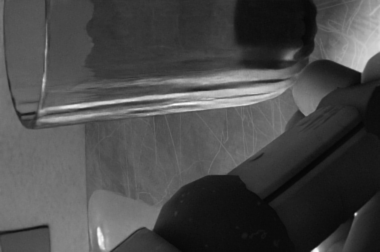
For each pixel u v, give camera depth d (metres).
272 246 0.054
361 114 0.062
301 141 0.060
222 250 0.052
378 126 0.062
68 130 0.855
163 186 0.284
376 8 0.147
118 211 0.348
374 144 0.061
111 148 0.346
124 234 0.343
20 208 0.835
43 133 0.829
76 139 0.867
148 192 0.302
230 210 0.054
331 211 0.058
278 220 0.056
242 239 0.053
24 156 0.818
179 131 0.262
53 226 0.880
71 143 0.864
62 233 0.894
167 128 0.273
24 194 0.834
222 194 0.056
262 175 0.058
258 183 0.057
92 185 0.390
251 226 0.053
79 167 0.884
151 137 0.291
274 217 0.055
